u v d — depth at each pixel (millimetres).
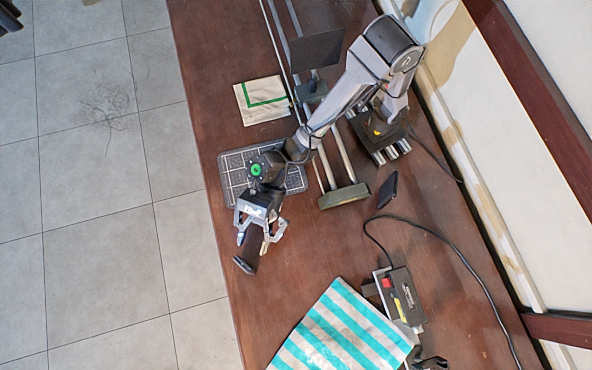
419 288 815
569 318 661
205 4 1102
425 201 885
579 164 552
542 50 586
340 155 928
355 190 817
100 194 1786
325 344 757
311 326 777
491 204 820
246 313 796
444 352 770
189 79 1008
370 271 828
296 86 905
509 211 778
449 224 866
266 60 1030
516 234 776
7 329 1573
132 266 1666
